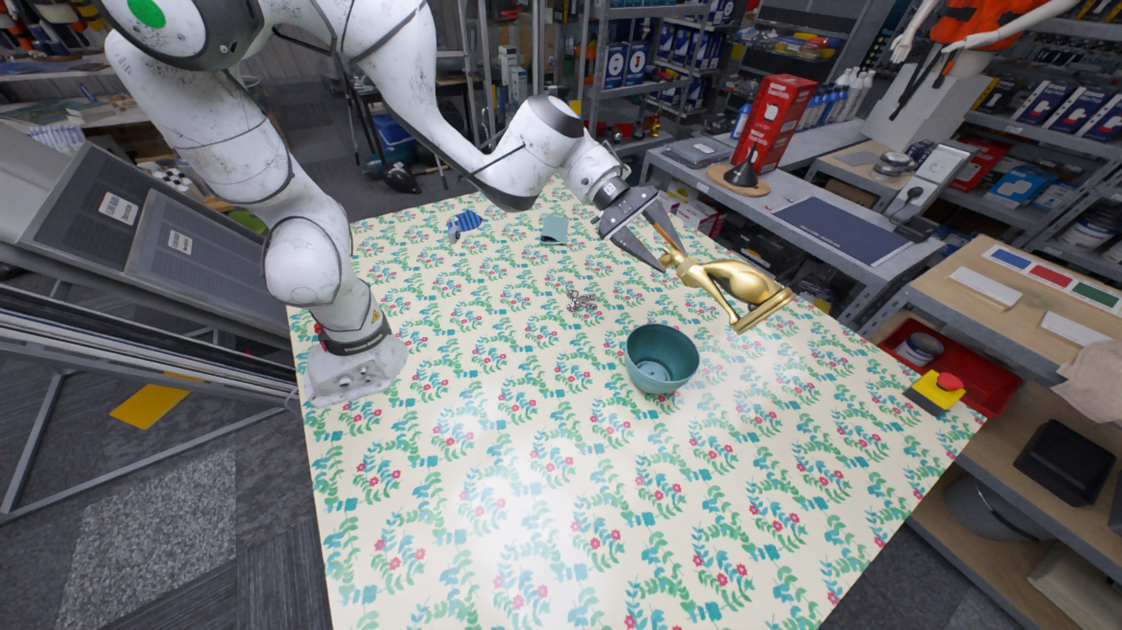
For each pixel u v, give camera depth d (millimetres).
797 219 1422
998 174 2361
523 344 901
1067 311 1074
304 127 4186
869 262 1238
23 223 1160
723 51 4311
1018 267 1206
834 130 2168
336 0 357
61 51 3094
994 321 1033
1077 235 2042
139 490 1463
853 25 3014
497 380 825
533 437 733
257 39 382
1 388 1756
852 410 803
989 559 1295
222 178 455
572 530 620
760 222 1477
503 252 1162
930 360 1347
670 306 1015
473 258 1135
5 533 1348
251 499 1453
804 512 653
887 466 717
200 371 1439
